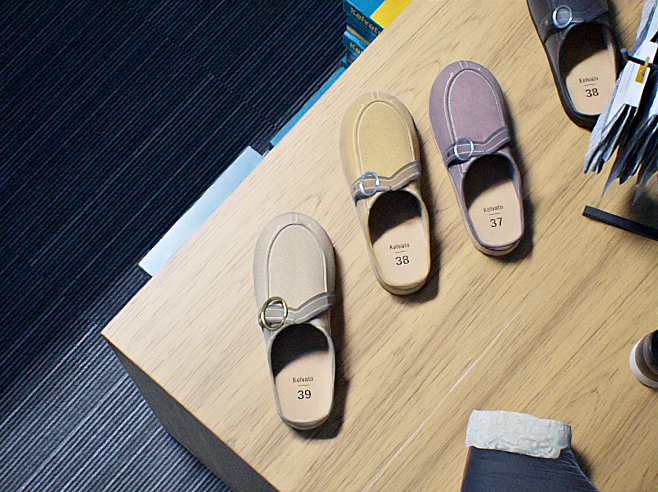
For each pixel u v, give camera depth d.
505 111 1.941
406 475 1.856
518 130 1.982
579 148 1.975
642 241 1.940
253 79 2.857
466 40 2.017
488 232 1.911
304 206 1.951
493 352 1.899
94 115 2.836
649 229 1.932
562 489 1.768
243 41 2.879
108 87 2.851
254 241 1.938
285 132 2.448
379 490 1.850
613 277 1.927
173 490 2.643
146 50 2.873
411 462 1.860
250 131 2.828
